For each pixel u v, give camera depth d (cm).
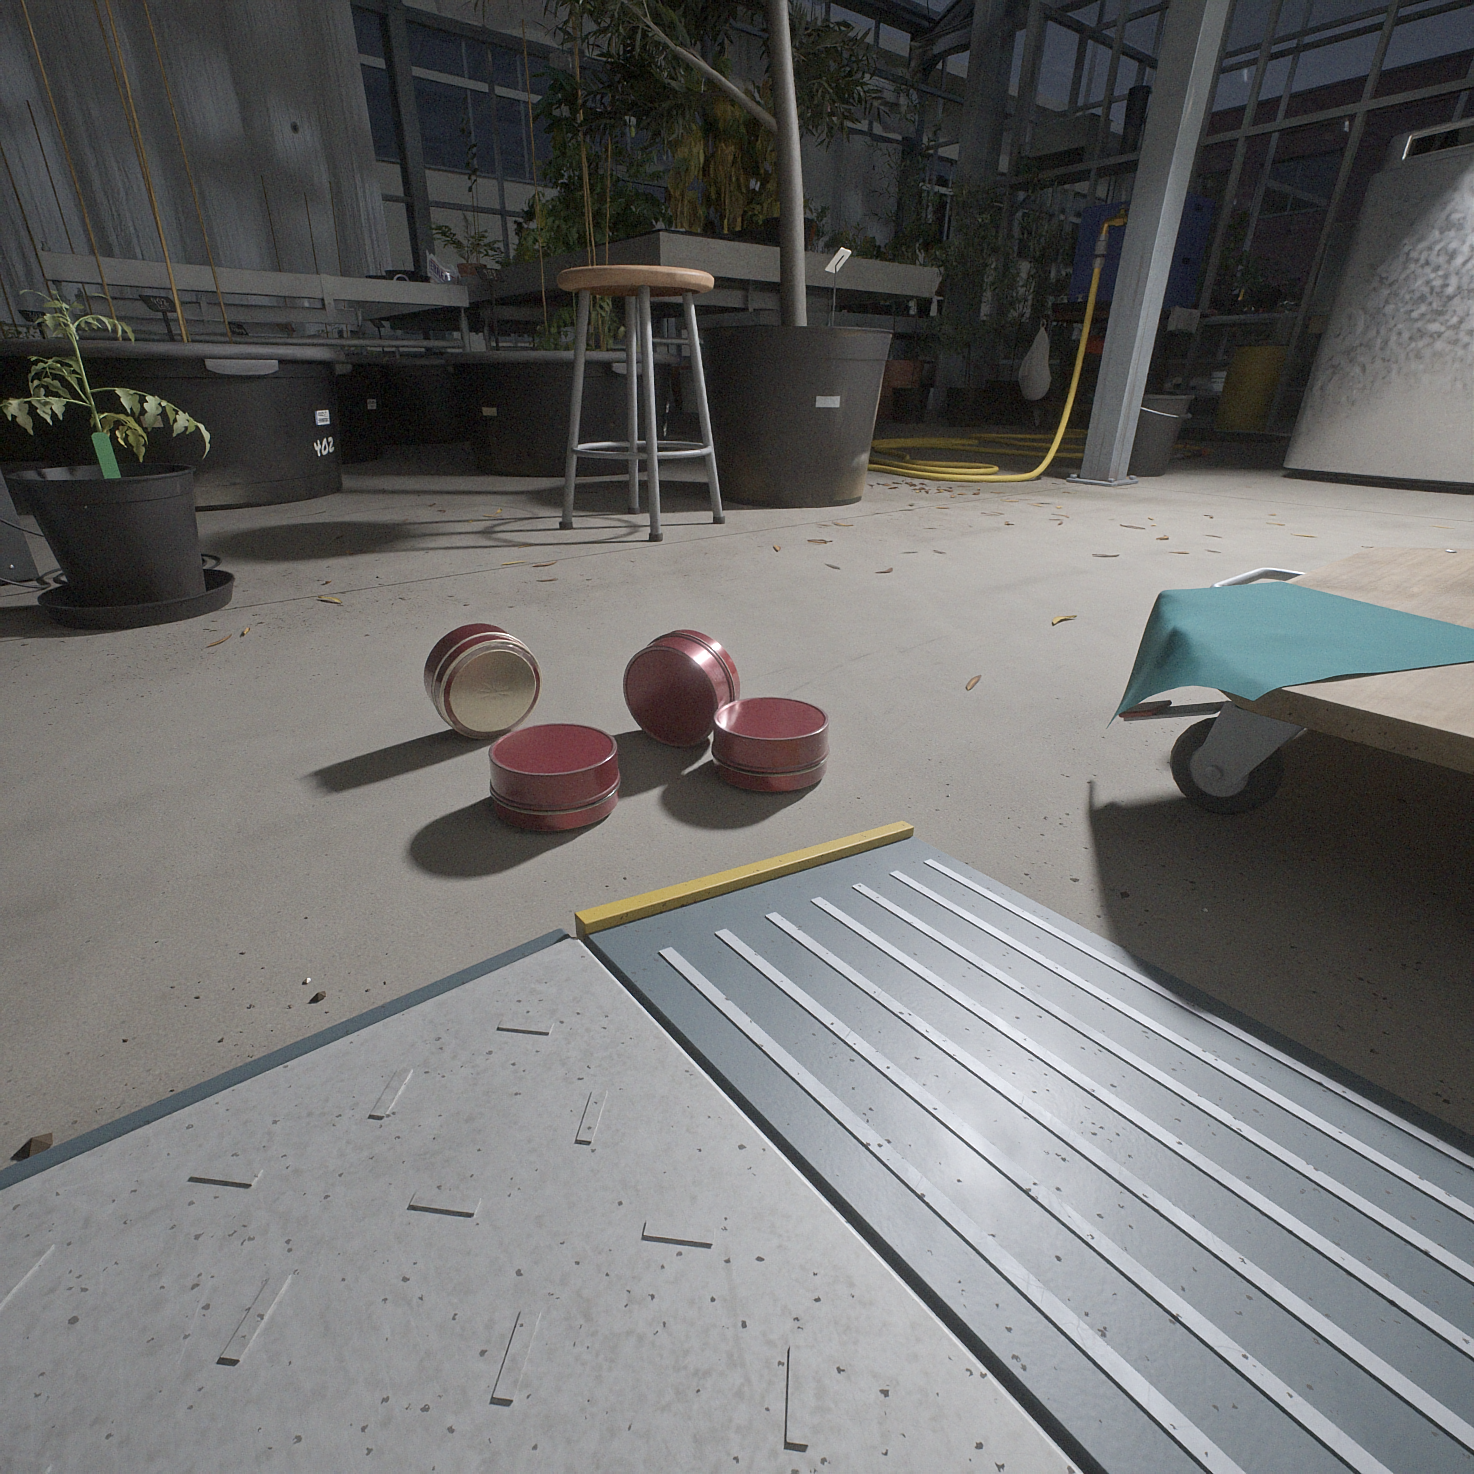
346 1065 33.2
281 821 60.8
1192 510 205.6
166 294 535.8
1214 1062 37.8
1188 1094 35.4
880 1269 25.6
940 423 564.0
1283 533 175.9
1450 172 221.4
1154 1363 23.9
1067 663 95.1
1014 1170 30.0
